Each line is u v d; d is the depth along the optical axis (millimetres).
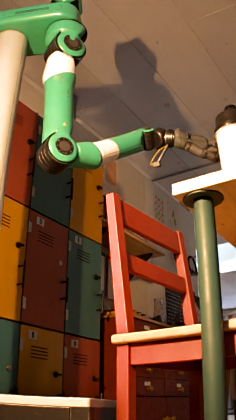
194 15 2682
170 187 4829
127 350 979
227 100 3466
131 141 1461
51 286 2118
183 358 895
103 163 1395
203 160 4313
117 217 1153
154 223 1321
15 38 1509
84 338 2230
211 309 828
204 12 2655
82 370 2148
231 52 2974
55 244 2222
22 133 2204
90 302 2348
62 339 2086
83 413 786
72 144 1306
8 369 1747
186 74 3203
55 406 799
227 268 7698
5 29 1519
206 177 909
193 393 1190
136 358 965
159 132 1508
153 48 2967
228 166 984
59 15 1470
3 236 1930
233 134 1001
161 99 3477
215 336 805
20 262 1980
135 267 1144
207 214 914
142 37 2873
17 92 1449
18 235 2012
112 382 2321
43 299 2047
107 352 2412
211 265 866
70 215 2379
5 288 1862
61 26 1464
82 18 2719
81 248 2399
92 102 3518
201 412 1163
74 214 2420
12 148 2115
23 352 1850
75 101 3413
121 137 1452
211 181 899
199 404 1167
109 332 2455
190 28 2787
